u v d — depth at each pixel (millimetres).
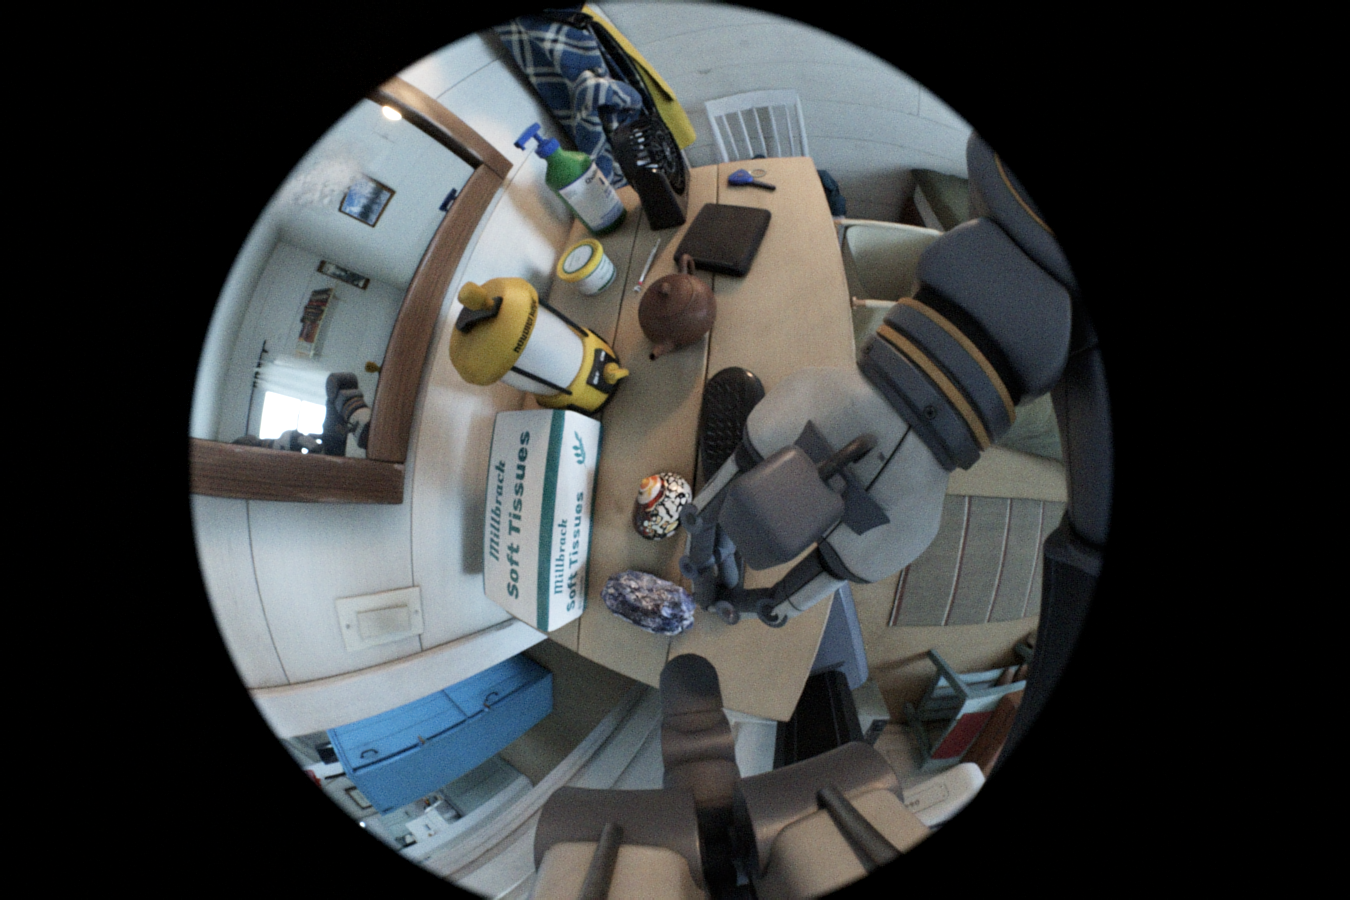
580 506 292
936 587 813
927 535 69
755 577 243
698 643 257
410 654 239
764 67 327
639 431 304
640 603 243
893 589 917
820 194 228
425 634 266
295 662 94
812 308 236
